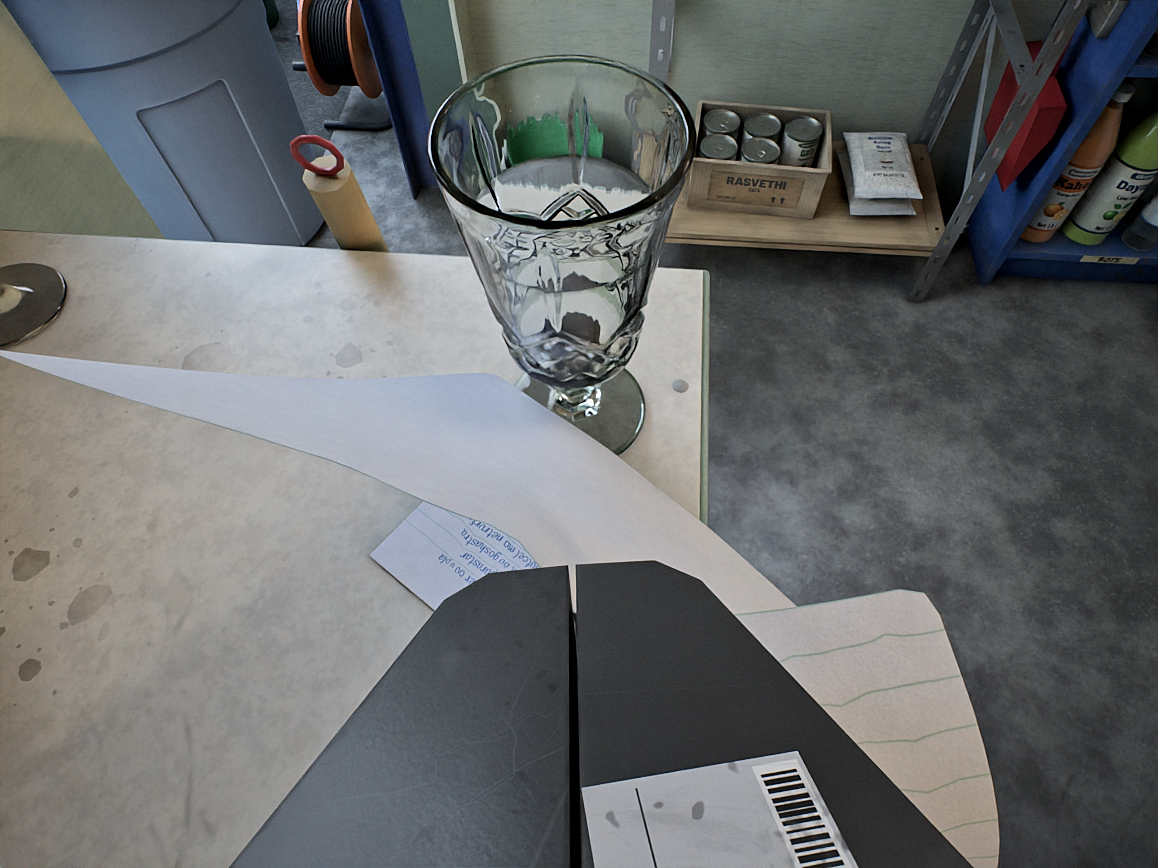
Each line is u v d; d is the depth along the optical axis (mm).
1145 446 1378
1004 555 1270
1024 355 1492
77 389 350
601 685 72
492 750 65
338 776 64
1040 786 1083
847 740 64
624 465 273
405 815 60
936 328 1532
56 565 303
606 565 91
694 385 346
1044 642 1192
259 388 188
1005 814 1065
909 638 109
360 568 301
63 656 284
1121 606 1221
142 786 260
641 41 1474
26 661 283
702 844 55
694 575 215
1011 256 1520
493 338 362
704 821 57
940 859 54
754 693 70
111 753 265
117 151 1320
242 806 256
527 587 88
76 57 1156
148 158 1337
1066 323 1534
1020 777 1090
